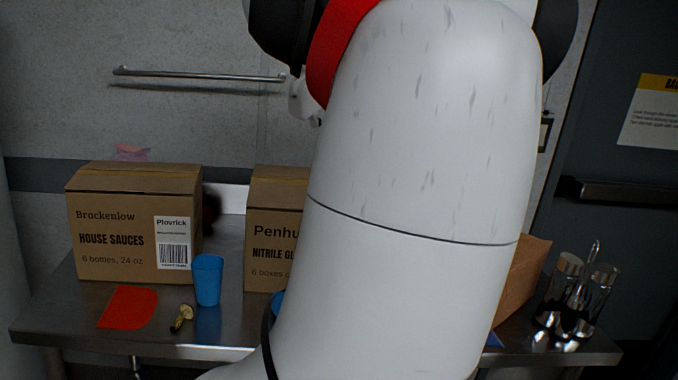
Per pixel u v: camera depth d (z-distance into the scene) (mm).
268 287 966
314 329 200
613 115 1358
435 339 179
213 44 1174
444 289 173
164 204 894
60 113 1247
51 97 1226
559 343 854
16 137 1275
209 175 1329
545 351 830
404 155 167
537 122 175
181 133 1279
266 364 223
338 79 201
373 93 175
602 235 1554
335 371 194
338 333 191
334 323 192
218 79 1132
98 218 899
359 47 186
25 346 1149
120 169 964
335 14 206
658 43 1258
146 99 1235
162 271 962
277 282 960
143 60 1189
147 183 910
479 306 182
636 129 1377
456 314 178
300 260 214
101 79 1208
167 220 910
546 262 1601
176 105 1244
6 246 1049
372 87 175
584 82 1202
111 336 801
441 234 168
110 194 878
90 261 941
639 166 1435
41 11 1124
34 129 1265
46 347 857
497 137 162
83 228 906
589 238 1559
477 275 175
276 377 216
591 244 1570
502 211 170
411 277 173
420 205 167
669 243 1574
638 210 1510
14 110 1239
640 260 1606
